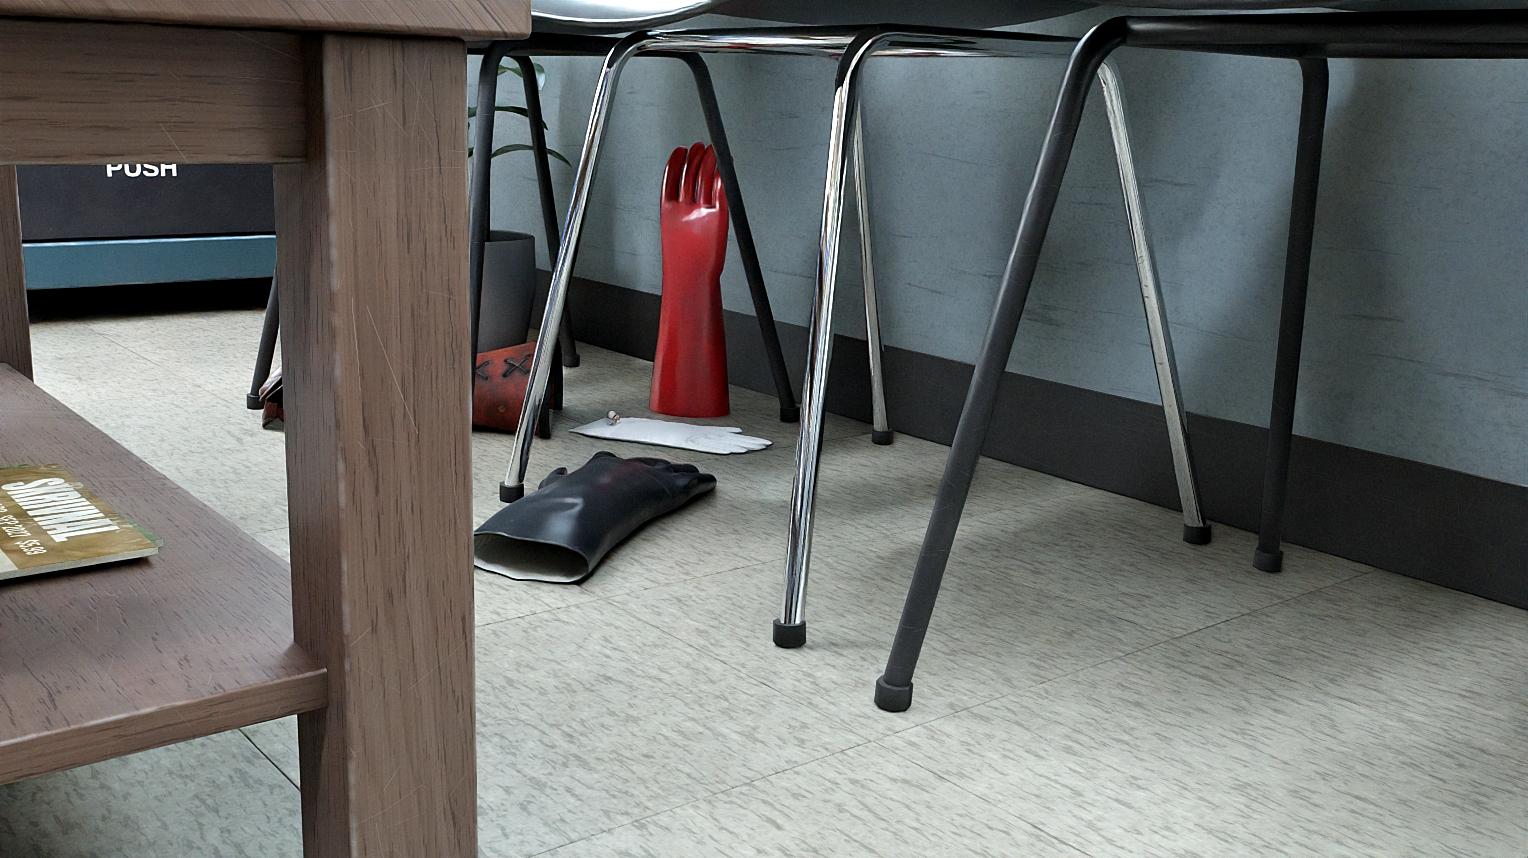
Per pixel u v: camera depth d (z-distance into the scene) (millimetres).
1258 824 795
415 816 630
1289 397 1152
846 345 1751
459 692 631
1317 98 1035
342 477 578
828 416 1772
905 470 1527
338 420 572
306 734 641
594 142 1288
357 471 581
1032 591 1162
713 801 801
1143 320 1412
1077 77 849
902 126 1638
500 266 2012
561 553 1213
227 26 531
